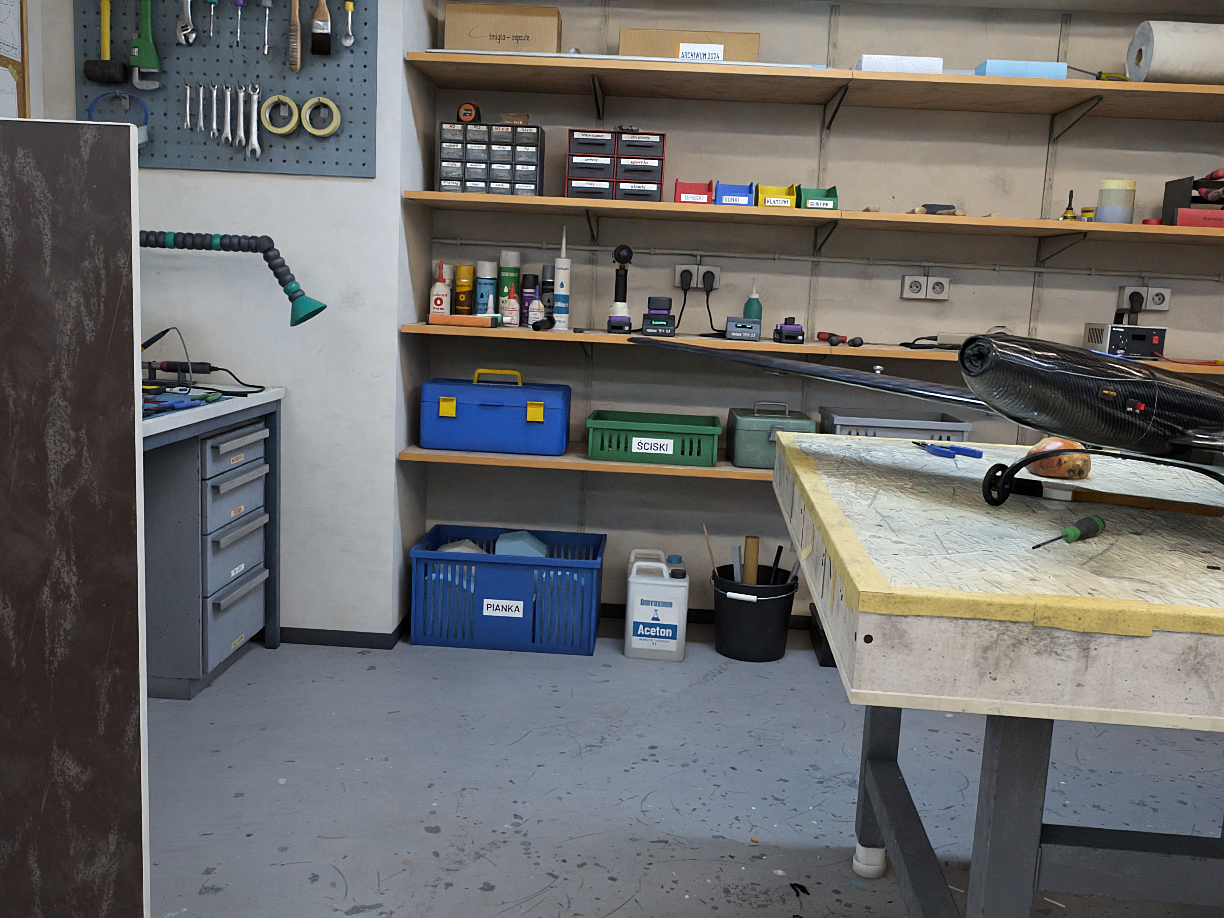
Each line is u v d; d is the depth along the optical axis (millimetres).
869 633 1067
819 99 3425
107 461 1593
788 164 3570
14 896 1705
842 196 3577
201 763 2547
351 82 3128
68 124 1523
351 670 3194
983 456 2057
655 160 3318
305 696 2980
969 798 2563
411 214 3341
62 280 1556
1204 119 3441
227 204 3209
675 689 3170
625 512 3770
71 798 1676
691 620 3812
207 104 3157
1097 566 1213
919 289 3580
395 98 3141
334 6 3099
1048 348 1192
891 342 3640
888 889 2148
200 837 2216
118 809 1675
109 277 1552
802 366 1843
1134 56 3190
